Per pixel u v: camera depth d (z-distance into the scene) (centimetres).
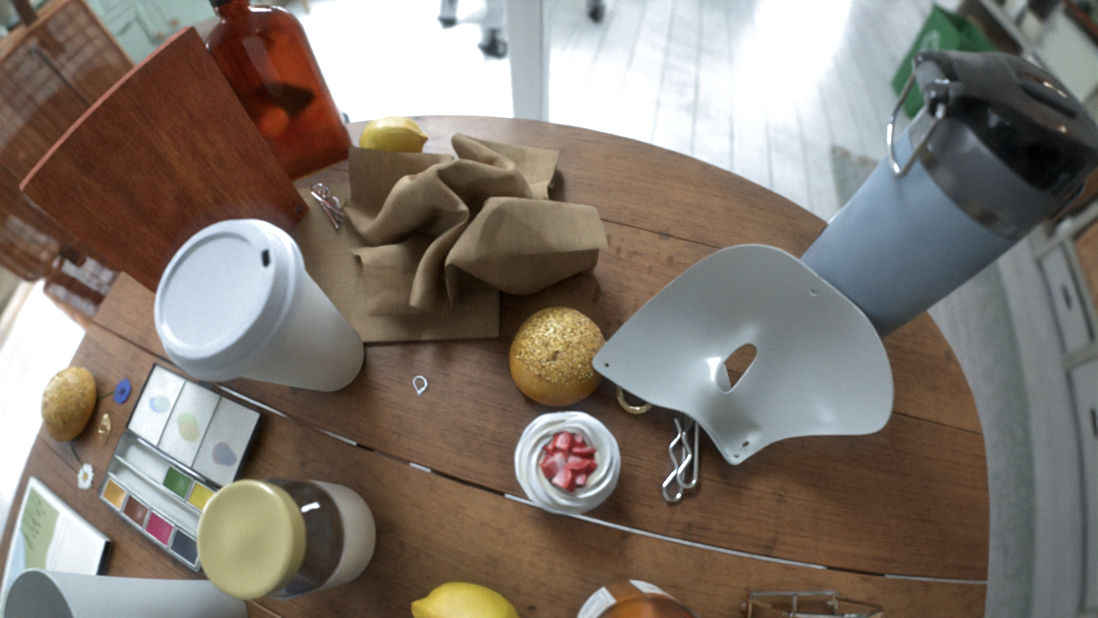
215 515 17.4
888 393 19.9
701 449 28.8
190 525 26.2
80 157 17.7
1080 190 10.2
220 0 24.1
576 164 41.4
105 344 33.3
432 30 188.1
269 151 31.7
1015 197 11.2
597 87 162.2
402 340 32.7
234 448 28.1
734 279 25.8
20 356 113.3
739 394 26.9
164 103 21.6
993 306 113.6
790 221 38.0
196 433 28.6
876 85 172.1
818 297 22.5
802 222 38.0
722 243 36.8
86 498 26.6
